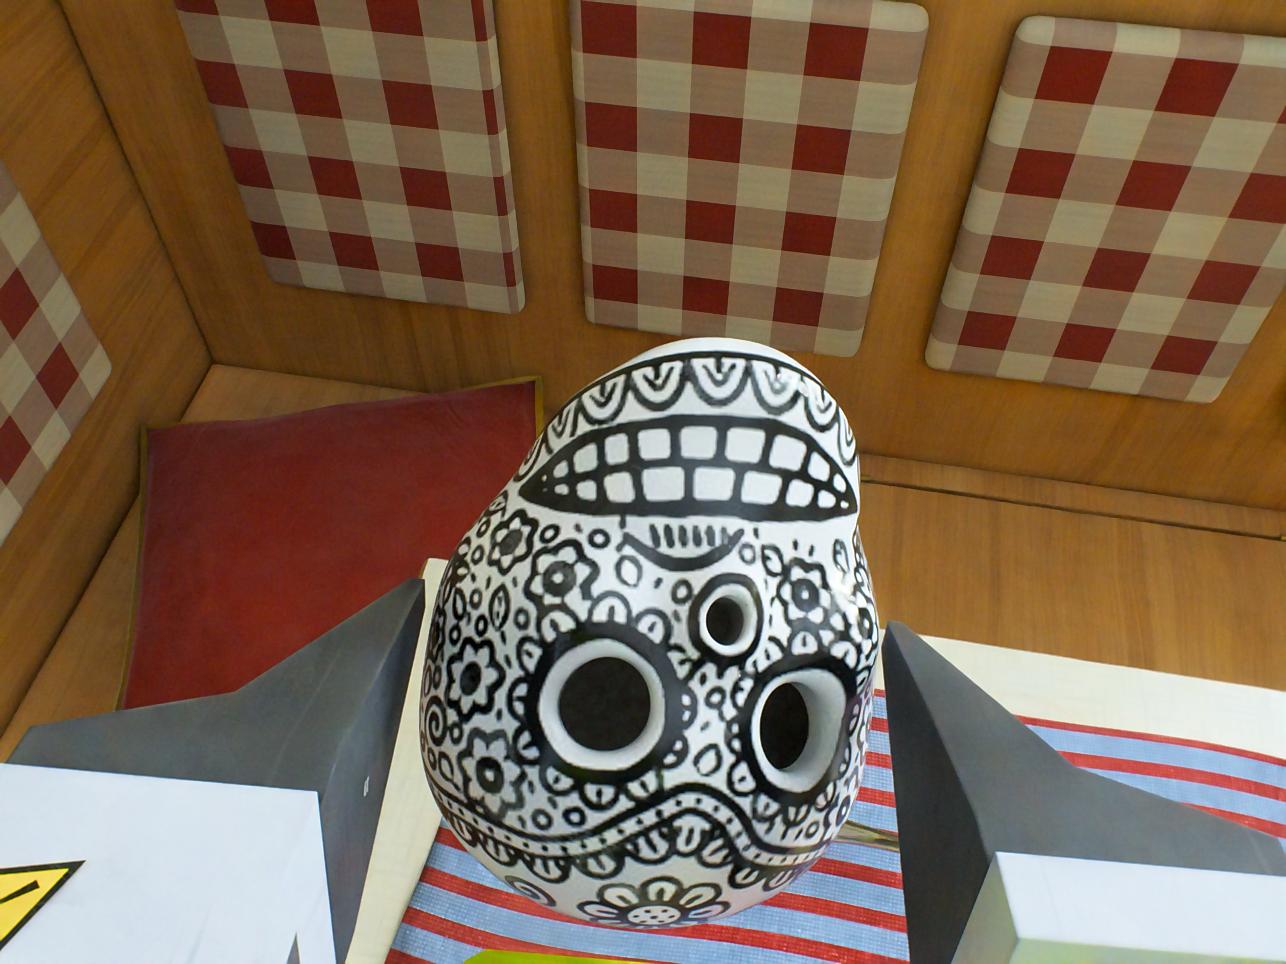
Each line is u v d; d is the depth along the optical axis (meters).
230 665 0.784
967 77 0.707
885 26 0.669
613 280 0.867
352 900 0.153
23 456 0.790
